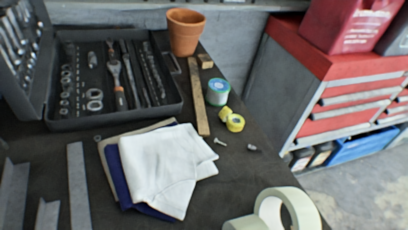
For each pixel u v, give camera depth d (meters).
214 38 1.165
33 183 0.453
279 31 1.128
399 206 1.551
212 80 0.697
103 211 0.434
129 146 0.501
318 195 1.523
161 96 0.674
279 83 1.186
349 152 1.665
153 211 0.441
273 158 0.584
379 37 0.974
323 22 0.916
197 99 0.683
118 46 0.834
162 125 0.600
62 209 0.426
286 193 0.395
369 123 1.373
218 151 0.575
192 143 0.565
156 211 0.442
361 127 1.345
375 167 1.771
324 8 0.891
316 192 1.538
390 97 1.272
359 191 1.591
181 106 0.623
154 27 1.018
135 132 0.559
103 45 0.843
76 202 0.435
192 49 0.857
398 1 0.883
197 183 0.503
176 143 0.545
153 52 0.857
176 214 0.443
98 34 0.842
